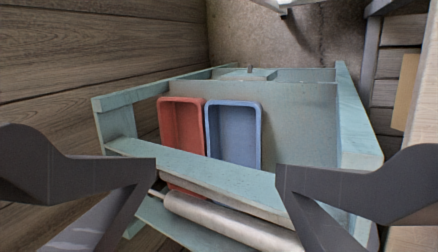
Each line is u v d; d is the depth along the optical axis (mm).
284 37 1009
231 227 387
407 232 279
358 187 52
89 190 59
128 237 572
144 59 793
